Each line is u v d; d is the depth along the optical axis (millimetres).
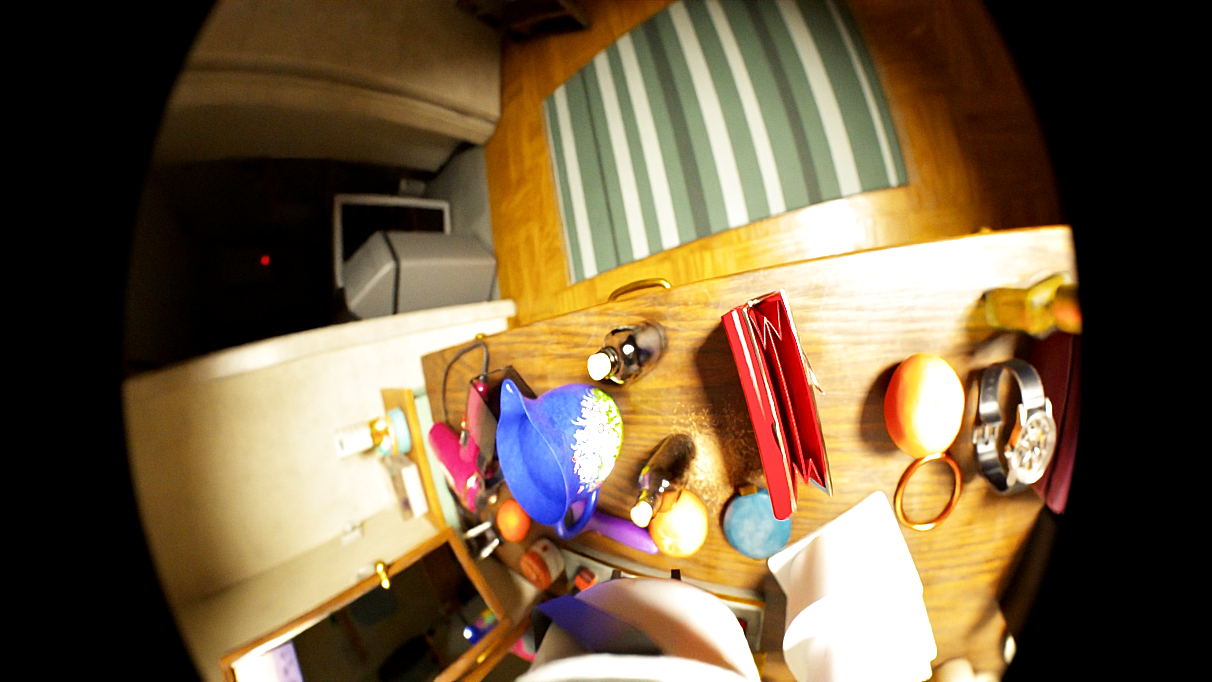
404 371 1035
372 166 2041
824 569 163
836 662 109
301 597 422
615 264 1133
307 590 451
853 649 106
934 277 126
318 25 528
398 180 2418
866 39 452
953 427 99
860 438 177
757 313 179
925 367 118
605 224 1130
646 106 935
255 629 272
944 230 447
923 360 122
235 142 594
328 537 689
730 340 162
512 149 1395
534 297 1448
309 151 1001
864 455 176
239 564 391
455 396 570
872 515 168
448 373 574
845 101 552
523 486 272
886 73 448
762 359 165
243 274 1639
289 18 418
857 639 110
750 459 239
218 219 1222
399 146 1381
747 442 239
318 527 666
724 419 250
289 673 153
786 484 151
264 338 2045
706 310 246
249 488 481
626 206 1062
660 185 967
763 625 244
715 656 53
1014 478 60
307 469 670
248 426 509
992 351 97
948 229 437
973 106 287
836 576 149
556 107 1174
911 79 402
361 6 646
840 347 182
